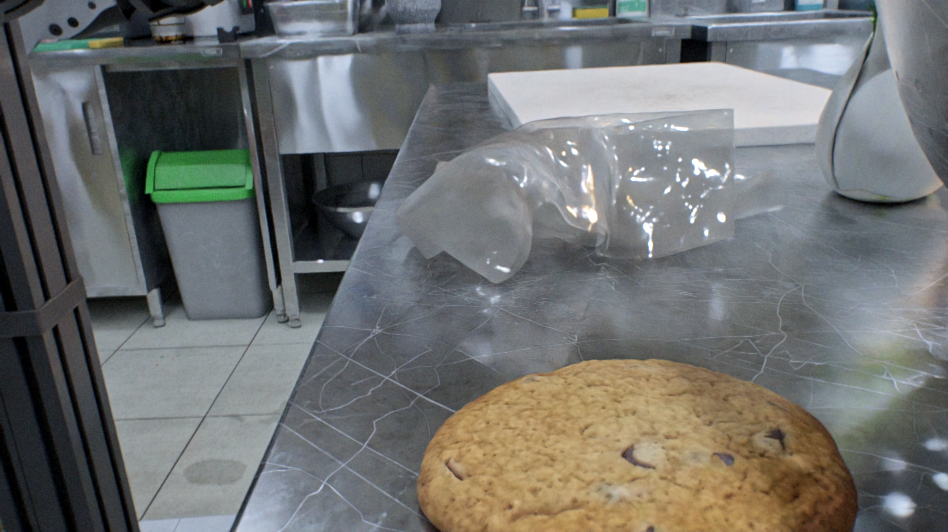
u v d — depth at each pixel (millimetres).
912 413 209
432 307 294
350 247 2363
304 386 239
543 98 725
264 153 2139
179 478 1622
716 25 2003
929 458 190
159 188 2261
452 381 237
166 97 2497
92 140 2152
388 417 219
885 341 250
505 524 160
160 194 2238
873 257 325
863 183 389
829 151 398
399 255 354
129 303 2587
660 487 164
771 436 178
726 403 194
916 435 199
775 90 709
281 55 2026
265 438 1755
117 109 2153
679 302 288
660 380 207
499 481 171
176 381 2039
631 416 189
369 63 2054
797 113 585
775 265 321
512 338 265
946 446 194
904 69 194
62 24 597
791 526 156
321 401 229
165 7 635
